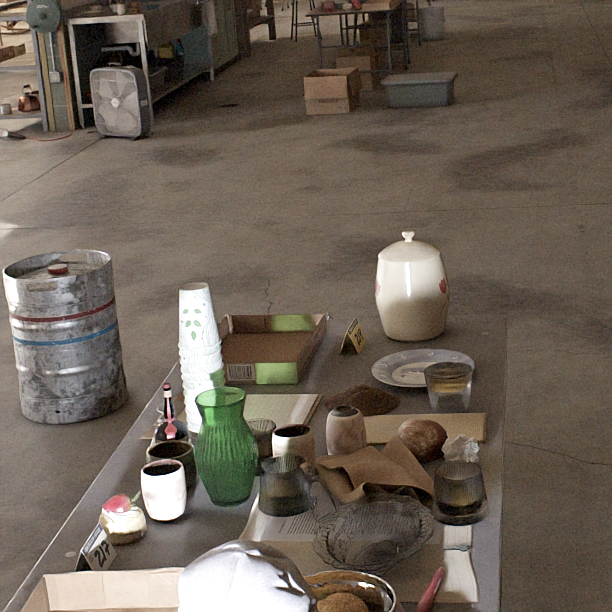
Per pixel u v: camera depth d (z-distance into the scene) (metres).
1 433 4.604
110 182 8.635
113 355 4.719
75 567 2.107
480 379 2.772
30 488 4.148
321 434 2.552
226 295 6.006
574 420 4.362
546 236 6.595
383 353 2.968
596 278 5.858
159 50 12.414
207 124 10.575
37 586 1.935
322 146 9.324
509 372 4.825
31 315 4.572
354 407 2.632
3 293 6.295
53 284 4.608
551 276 5.935
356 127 9.964
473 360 2.884
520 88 11.225
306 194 7.887
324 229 7.045
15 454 4.417
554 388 4.644
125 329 5.631
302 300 5.851
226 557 1.626
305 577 1.919
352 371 2.872
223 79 13.111
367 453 2.385
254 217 7.418
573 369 4.809
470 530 2.132
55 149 9.964
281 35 16.755
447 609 1.907
